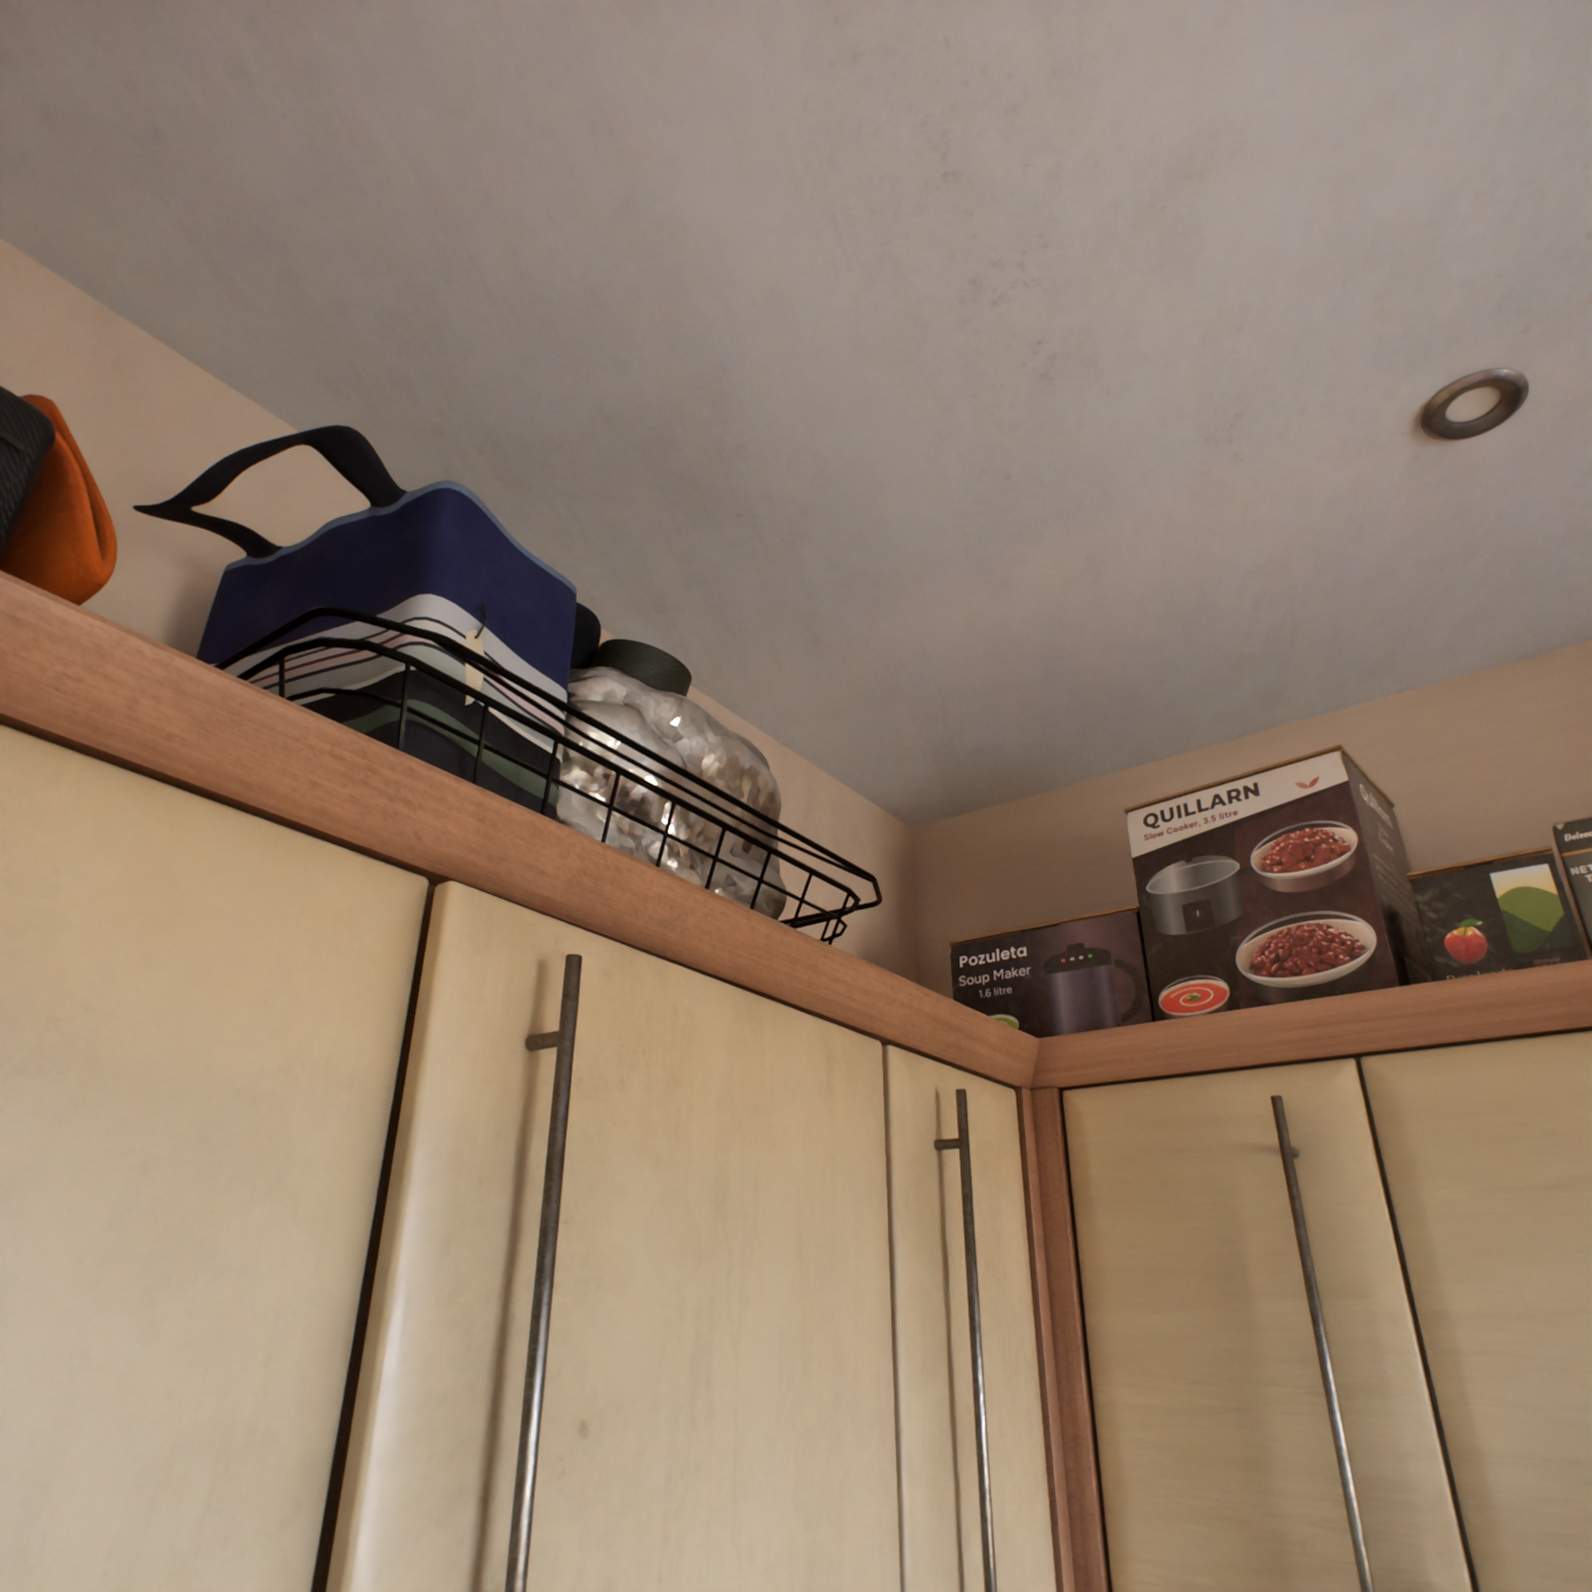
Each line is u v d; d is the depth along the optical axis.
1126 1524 0.988
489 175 0.790
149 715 0.507
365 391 0.976
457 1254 0.552
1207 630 1.296
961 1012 1.056
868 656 1.355
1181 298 0.877
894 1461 0.833
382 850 0.605
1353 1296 0.945
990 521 1.124
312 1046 0.539
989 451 1.034
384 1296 0.523
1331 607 1.251
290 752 0.555
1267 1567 0.913
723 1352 0.698
